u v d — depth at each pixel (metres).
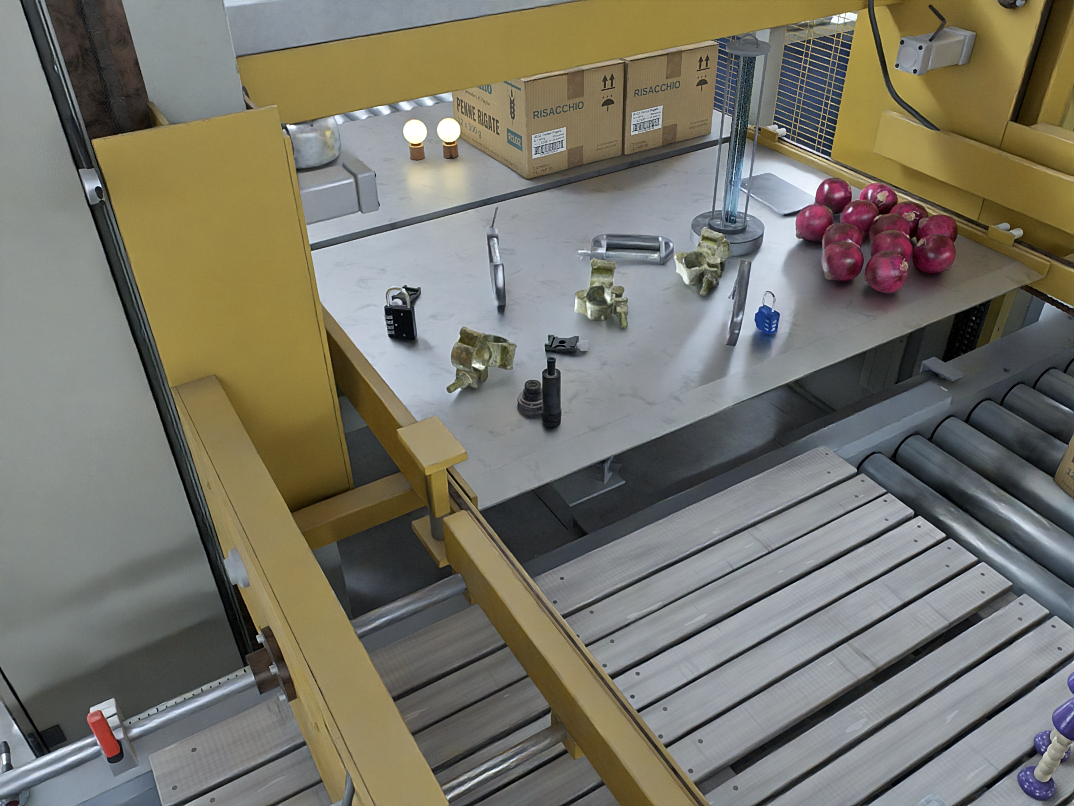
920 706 1.205
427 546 1.248
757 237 1.946
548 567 1.474
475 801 1.115
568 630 1.123
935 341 2.426
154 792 1.253
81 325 1.198
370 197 1.411
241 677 1.010
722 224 1.953
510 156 2.320
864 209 1.958
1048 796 1.094
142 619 1.502
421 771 0.760
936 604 1.343
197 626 1.572
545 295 1.829
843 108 2.337
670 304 1.793
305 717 1.006
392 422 1.252
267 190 1.141
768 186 2.223
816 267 1.905
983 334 2.515
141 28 1.073
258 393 1.288
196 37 1.109
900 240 1.836
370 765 0.765
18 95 1.026
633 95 2.318
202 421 1.151
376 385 1.294
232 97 1.167
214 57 1.131
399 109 2.801
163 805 1.110
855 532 1.465
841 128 2.364
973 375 1.976
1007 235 1.918
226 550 1.303
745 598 1.358
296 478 1.402
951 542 1.444
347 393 1.433
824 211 1.946
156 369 1.310
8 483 1.259
